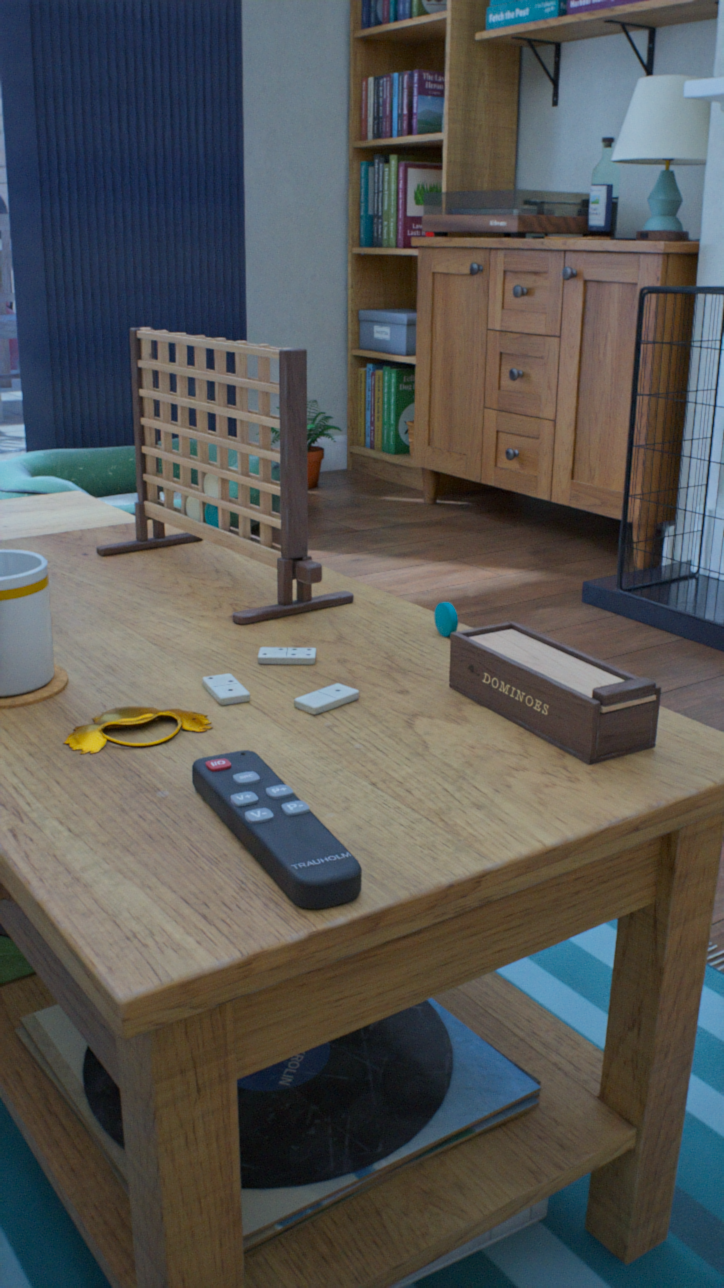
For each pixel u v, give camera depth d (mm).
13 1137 1079
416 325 3857
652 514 2955
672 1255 957
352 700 909
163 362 1240
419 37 3733
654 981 863
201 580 1224
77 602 1147
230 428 3819
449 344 3439
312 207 3904
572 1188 1029
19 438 4833
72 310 3413
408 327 3842
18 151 3221
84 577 1230
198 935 604
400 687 940
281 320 3957
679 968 863
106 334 3495
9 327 5161
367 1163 845
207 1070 628
